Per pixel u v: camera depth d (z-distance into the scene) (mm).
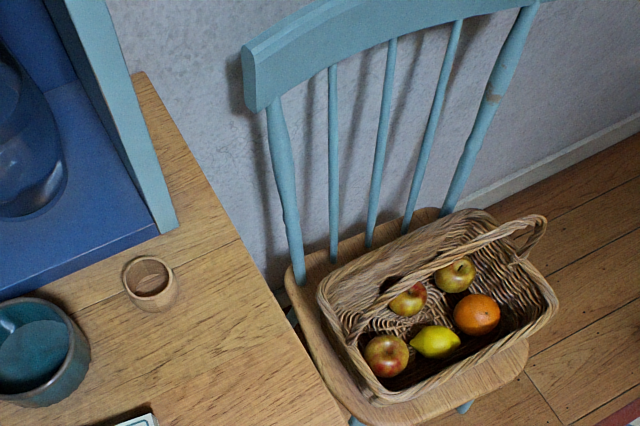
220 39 582
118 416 431
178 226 489
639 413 1307
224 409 432
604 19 963
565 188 1541
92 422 430
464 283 873
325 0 536
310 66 590
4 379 435
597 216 1507
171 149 523
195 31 558
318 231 1138
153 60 564
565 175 1556
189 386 440
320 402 434
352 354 766
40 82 509
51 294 470
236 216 919
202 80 620
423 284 937
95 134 501
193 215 497
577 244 1477
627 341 1378
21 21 453
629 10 985
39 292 470
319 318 924
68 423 430
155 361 447
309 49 566
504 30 832
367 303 924
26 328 450
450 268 874
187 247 485
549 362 1360
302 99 738
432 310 917
